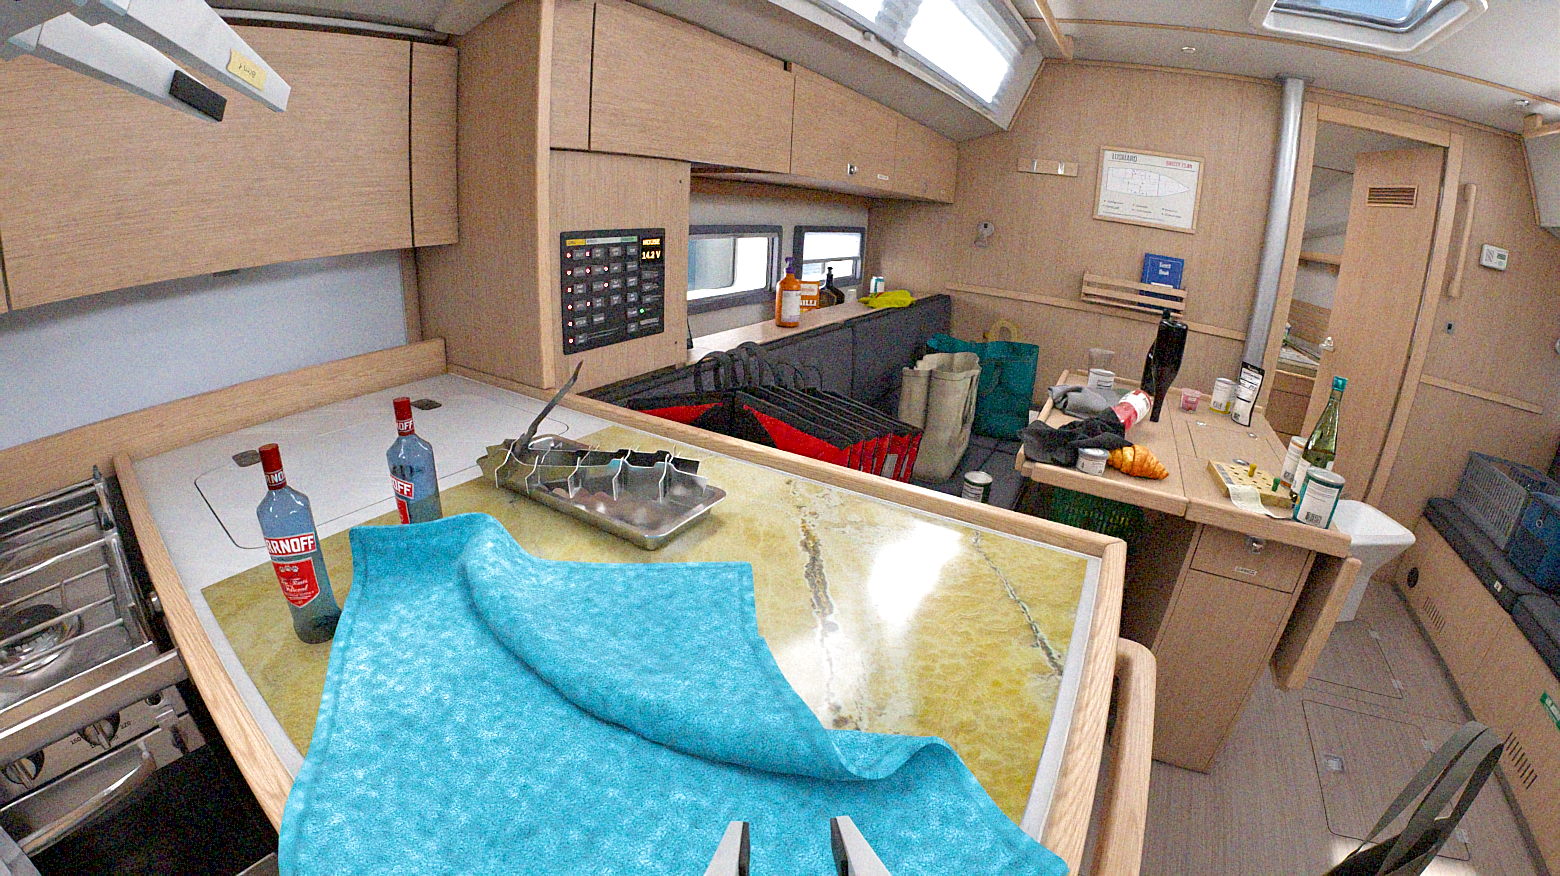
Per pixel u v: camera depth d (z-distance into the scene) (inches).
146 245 21.42
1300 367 114.40
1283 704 57.42
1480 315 63.70
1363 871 28.88
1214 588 45.95
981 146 99.71
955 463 74.68
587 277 39.42
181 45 5.11
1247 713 56.87
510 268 36.21
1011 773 13.11
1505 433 64.55
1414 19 43.32
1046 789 12.68
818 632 18.24
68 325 21.99
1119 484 46.32
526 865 9.99
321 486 24.51
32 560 17.41
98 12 3.74
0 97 13.16
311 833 8.87
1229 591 45.29
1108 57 82.54
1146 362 75.69
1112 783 15.61
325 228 30.03
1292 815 43.01
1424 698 53.96
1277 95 72.87
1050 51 85.45
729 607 18.93
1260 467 52.96
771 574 21.14
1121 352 97.40
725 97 46.01
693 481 23.91
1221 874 38.84
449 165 36.12
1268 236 77.24
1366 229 81.75
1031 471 50.62
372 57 29.23
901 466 42.89
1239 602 44.99
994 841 11.04
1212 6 53.88
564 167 35.55
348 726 12.39
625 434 32.90
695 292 83.30
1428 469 73.31
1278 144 72.83
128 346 25.43
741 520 24.70
